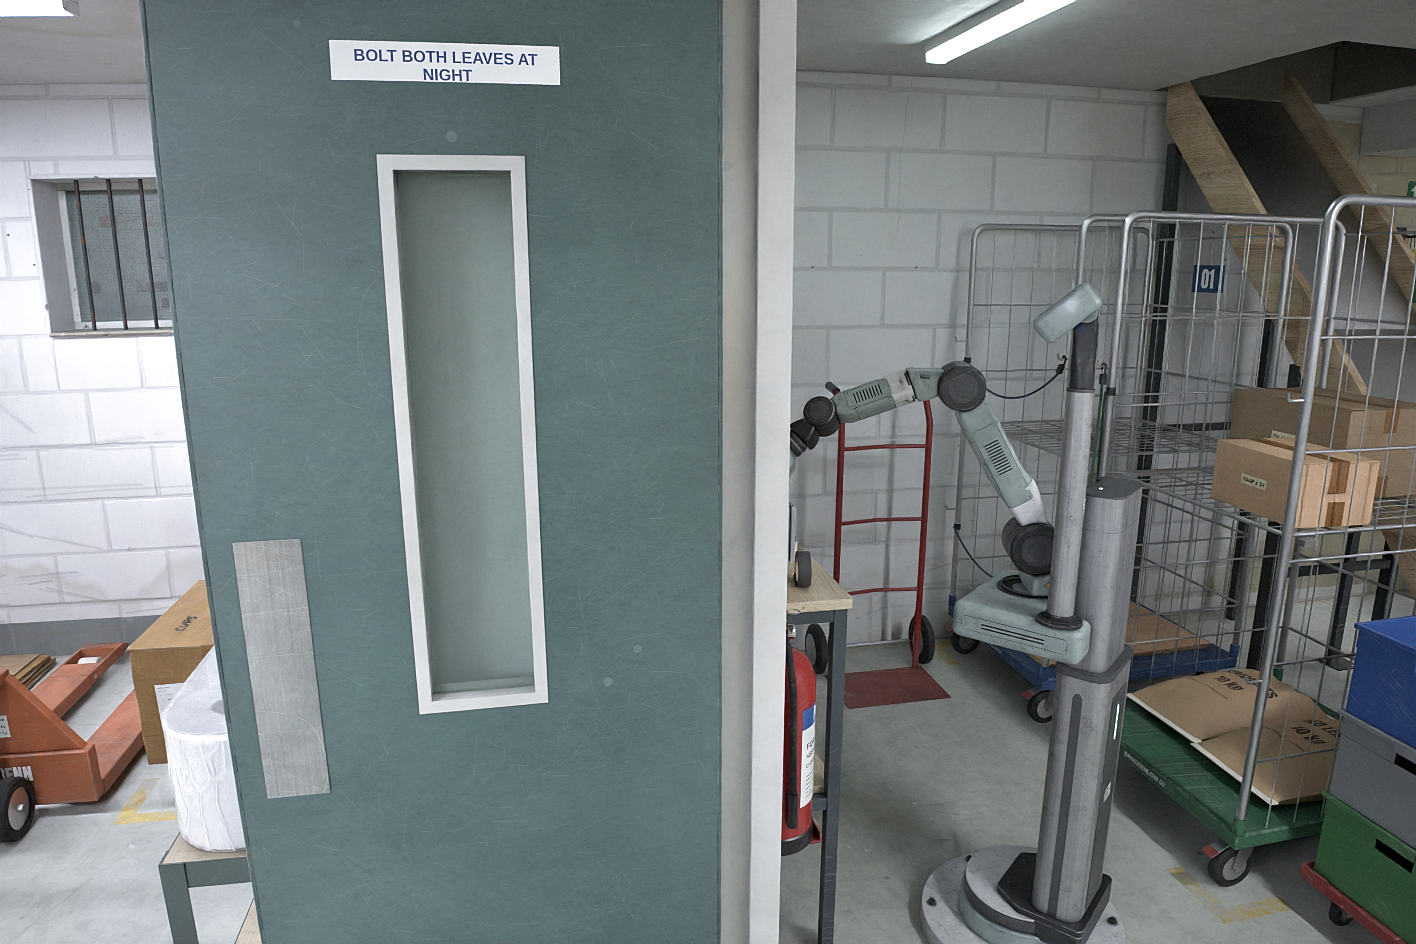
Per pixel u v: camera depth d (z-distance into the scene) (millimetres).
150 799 2641
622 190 999
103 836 2456
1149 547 3972
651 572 1105
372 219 951
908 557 3742
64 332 3376
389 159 939
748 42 1042
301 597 1019
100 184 3463
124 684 3389
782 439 1145
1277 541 3043
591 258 1008
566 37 952
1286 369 3916
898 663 3600
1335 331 2927
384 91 926
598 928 1201
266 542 998
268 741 1047
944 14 2491
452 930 1155
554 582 1081
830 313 3447
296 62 902
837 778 1956
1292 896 2201
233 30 883
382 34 913
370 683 1060
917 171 3392
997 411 3675
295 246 940
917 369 1888
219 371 950
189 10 870
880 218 3404
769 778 1250
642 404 1057
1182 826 2507
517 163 968
